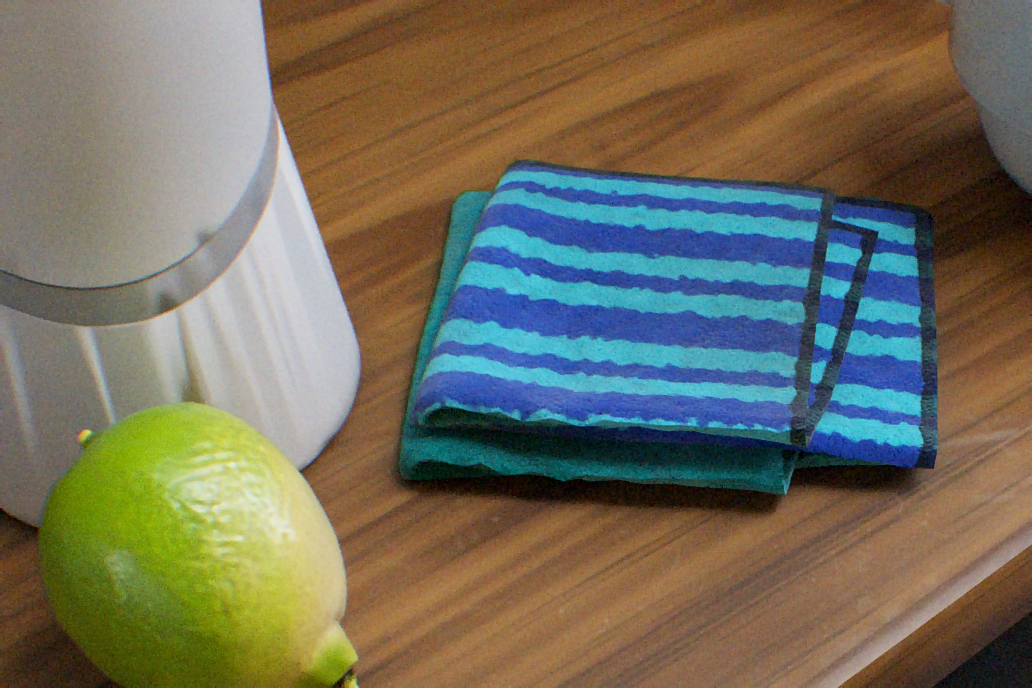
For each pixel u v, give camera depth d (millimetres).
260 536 339
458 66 564
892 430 429
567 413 412
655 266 463
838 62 575
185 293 374
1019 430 451
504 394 416
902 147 540
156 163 349
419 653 389
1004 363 469
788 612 403
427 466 424
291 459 420
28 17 308
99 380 375
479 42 576
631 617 400
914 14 601
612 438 424
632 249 467
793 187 498
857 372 447
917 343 459
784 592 407
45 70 318
